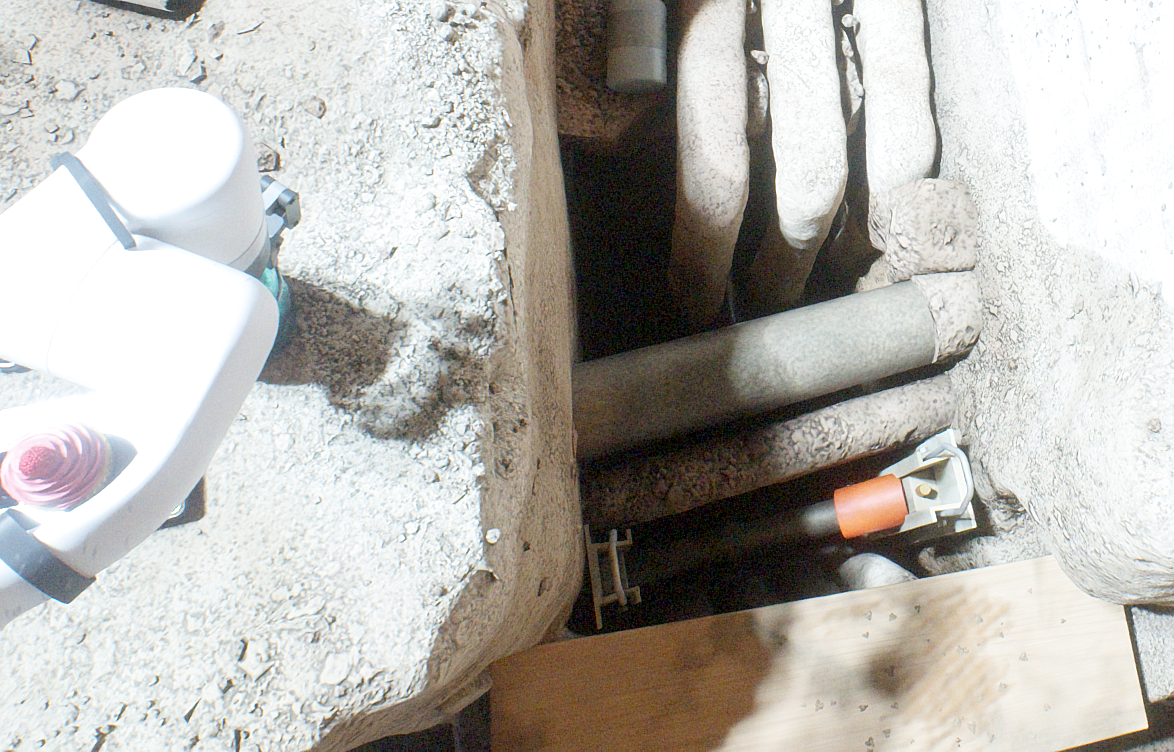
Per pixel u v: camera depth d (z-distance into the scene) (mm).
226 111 539
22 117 864
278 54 903
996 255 1520
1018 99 1544
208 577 766
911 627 1342
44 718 684
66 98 882
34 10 905
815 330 1475
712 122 1529
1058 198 1432
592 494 1377
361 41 935
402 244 910
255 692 718
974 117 1622
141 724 696
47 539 430
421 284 900
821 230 1625
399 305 889
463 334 893
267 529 791
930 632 1345
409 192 931
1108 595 1262
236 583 770
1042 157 1472
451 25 987
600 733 1197
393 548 810
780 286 1804
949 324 1520
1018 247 1483
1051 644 1379
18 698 692
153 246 504
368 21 943
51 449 707
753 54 1639
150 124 516
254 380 522
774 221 1655
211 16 921
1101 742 1769
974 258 1564
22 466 685
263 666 726
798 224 1596
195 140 522
